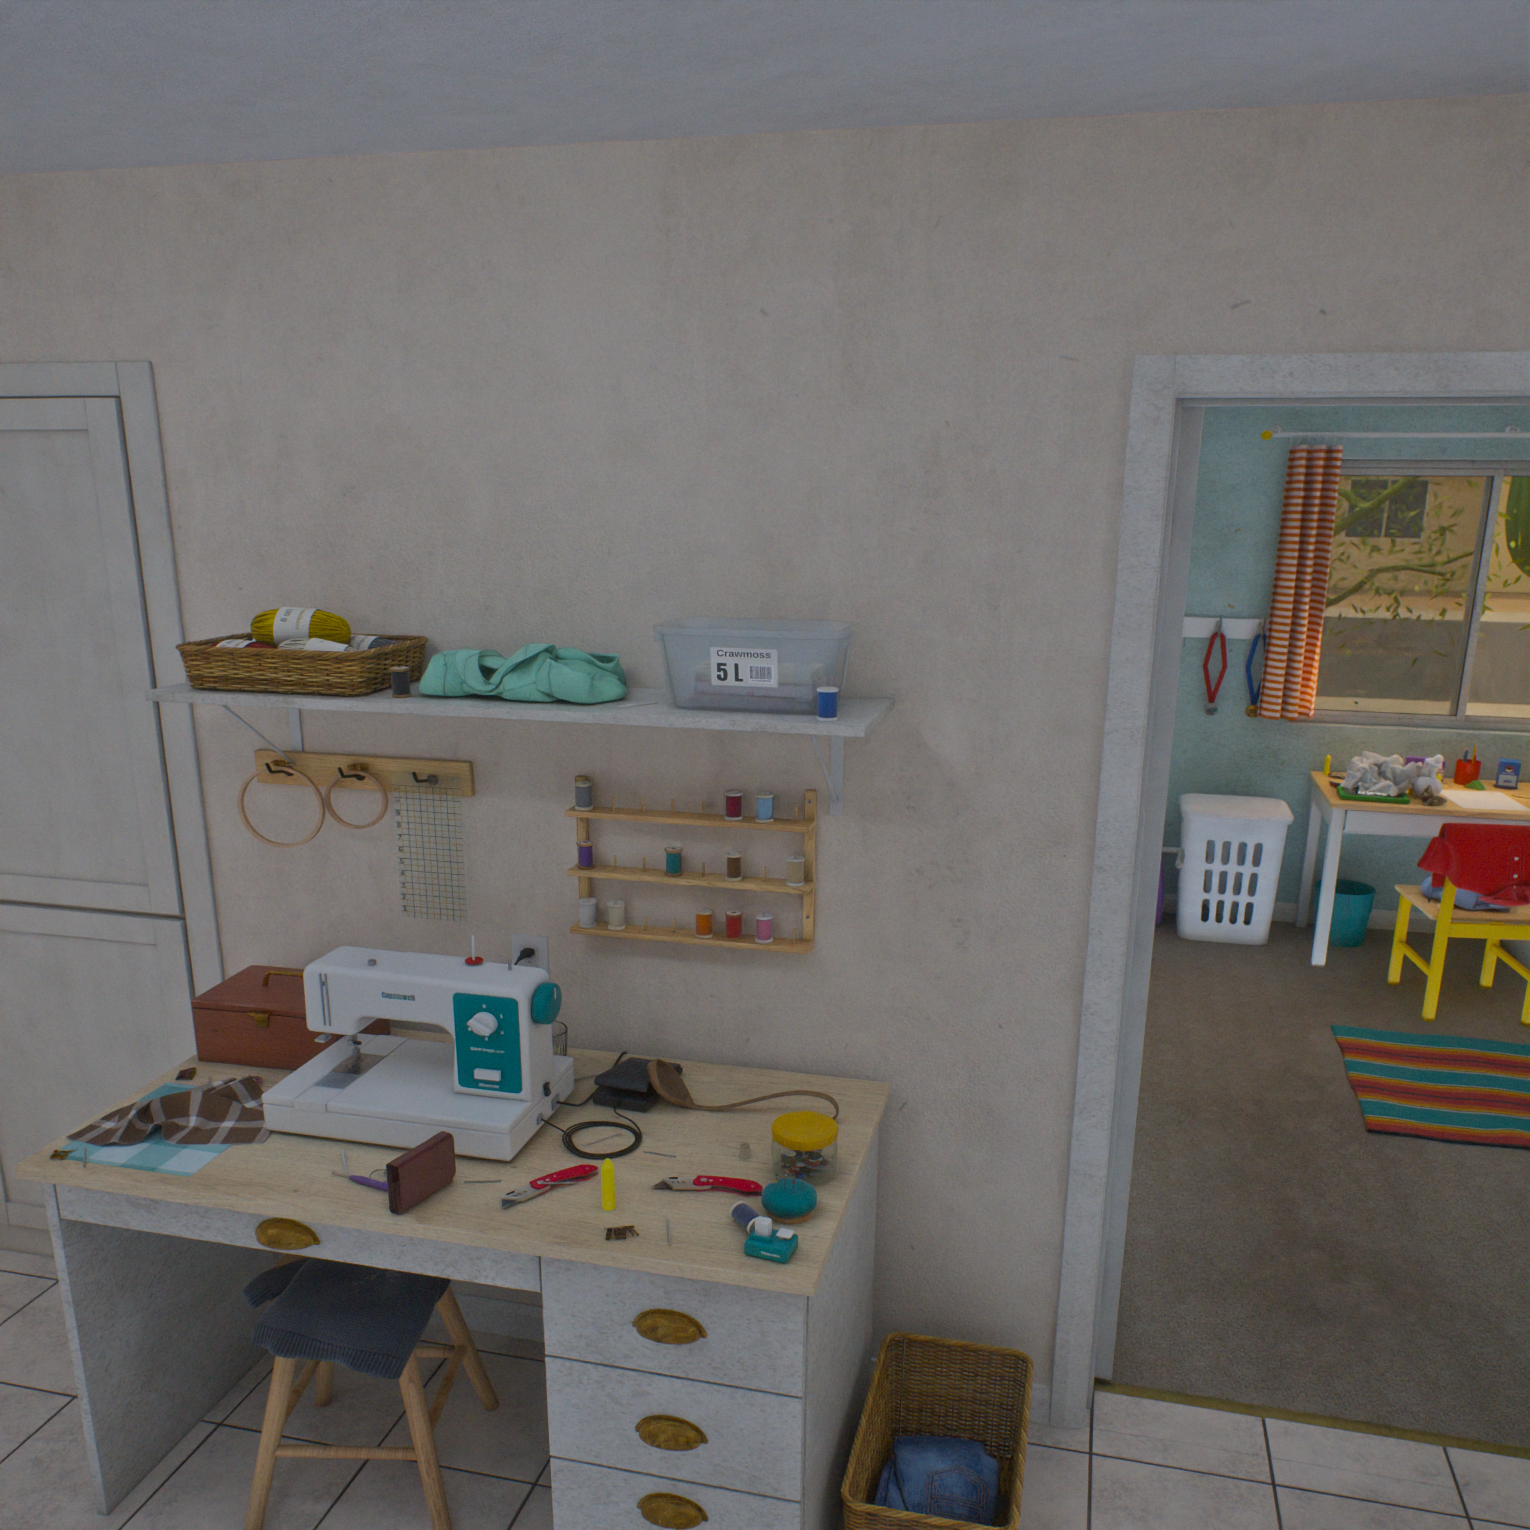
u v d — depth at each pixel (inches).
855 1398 87.31
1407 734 191.29
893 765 83.15
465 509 85.10
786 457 79.41
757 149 75.01
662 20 56.65
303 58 62.09
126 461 89.43
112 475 89.51
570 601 85.16
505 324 81.17
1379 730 192.03
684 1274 67.38
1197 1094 144.33
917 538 78.93
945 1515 80.47
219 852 96.91
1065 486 76.15
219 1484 87.14
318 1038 82.07
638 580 83.71
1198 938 193.09
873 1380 85.24
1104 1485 87.73
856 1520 75.28
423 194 80.14
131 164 83.12
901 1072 88.90
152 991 101.32
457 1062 78.81
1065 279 73.15
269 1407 81.91
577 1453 73.33
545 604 85.62
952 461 77.23
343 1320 78.61
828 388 77.73
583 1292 70.18
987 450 76.61
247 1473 88.12
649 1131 80.87
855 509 79.31
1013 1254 90.72
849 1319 82.02
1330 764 194.93
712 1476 71.55
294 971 94.21
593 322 79.88
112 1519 84.14
